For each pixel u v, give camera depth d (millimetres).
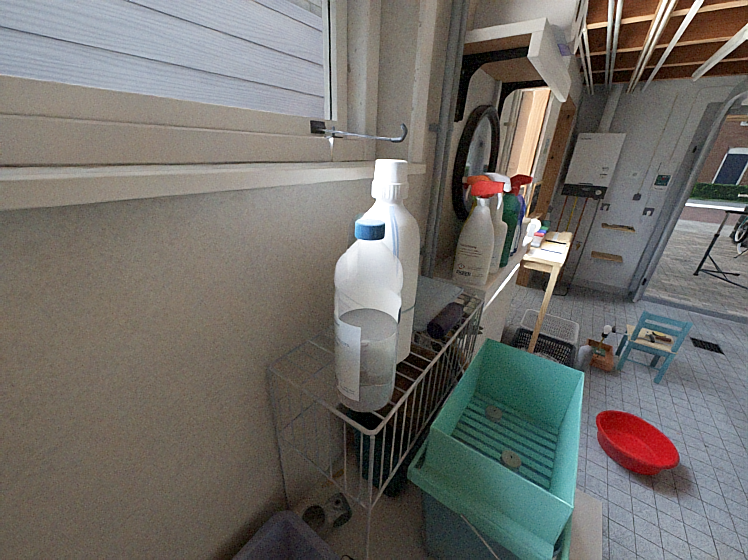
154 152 365
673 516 1507
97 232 273
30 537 294
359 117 668
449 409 557
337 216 537
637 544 1392
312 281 529
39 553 304
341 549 615
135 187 256
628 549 1374
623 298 3831
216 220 360
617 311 3501
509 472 414
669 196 3362
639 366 2587
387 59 635
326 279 559
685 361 2674
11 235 232
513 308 3478
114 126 329
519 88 1036
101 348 300
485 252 818
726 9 1752
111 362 310
